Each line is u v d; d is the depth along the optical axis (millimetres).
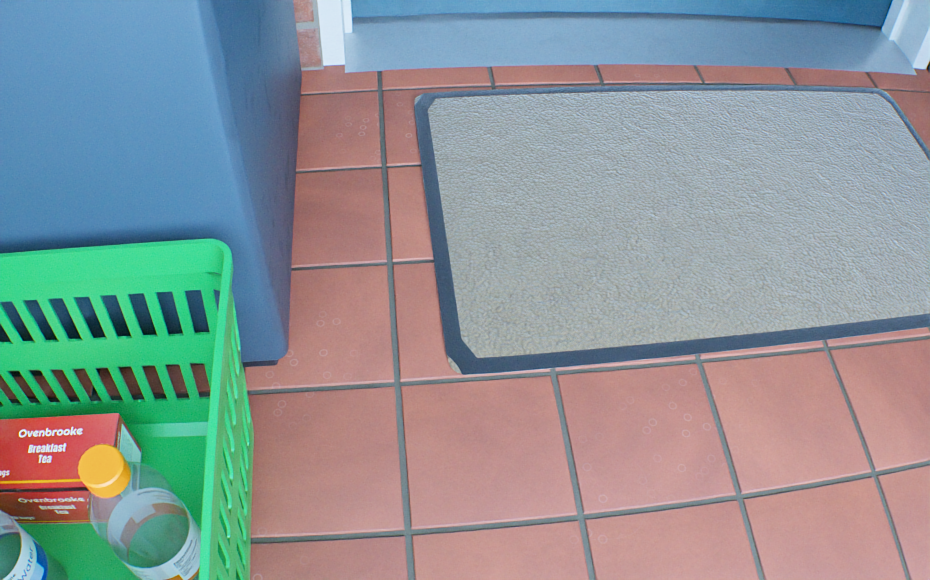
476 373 786
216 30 477
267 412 755
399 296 848
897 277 877
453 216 915
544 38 1153
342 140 1004
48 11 438
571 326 822
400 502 702
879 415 764
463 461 729
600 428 754
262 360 753
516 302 840
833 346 823
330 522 687
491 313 830
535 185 951
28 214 569
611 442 745
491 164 972
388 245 897
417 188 951
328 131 1014
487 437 746
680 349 806
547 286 854
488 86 1087
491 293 846
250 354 741
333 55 1094
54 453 630
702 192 954
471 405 767
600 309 836
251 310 689
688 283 862
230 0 521
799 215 936
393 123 1027
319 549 670
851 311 843
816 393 781
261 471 716
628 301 844
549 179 959
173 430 729
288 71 872
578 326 822
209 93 505
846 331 825
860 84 1137
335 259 879
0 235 582
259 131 643
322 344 807
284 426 746
